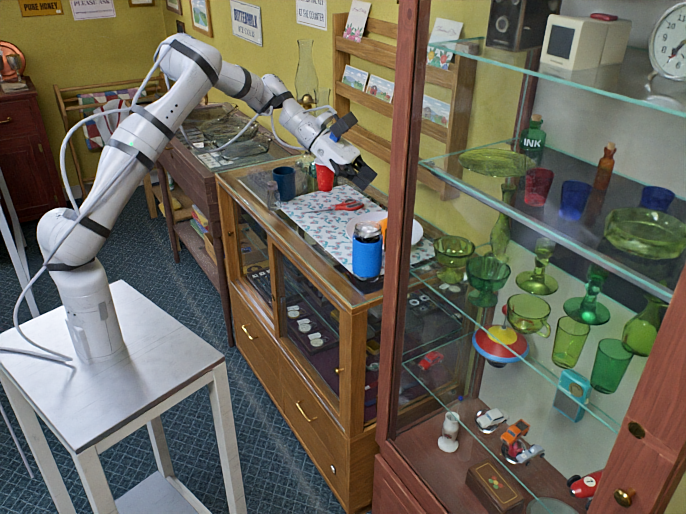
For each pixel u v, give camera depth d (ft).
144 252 11.134
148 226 12.066
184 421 7.422
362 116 6.426
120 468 6.785
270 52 8.102
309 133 4.495
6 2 10.833
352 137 6.354
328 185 6.331
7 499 6.414
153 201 12.212
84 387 3.611
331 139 4.532
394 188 3.834
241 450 7.026
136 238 11.614
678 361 2.333
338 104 6.501
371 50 5.573
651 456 2.583
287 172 6.158
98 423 3.356
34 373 3.718
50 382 3.647
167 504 5.230
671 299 2.285
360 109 6.422
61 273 3.510
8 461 6.860
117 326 3.837
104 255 11.025
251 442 7.134
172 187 11.873
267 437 7.204
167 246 11.343
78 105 12.343
